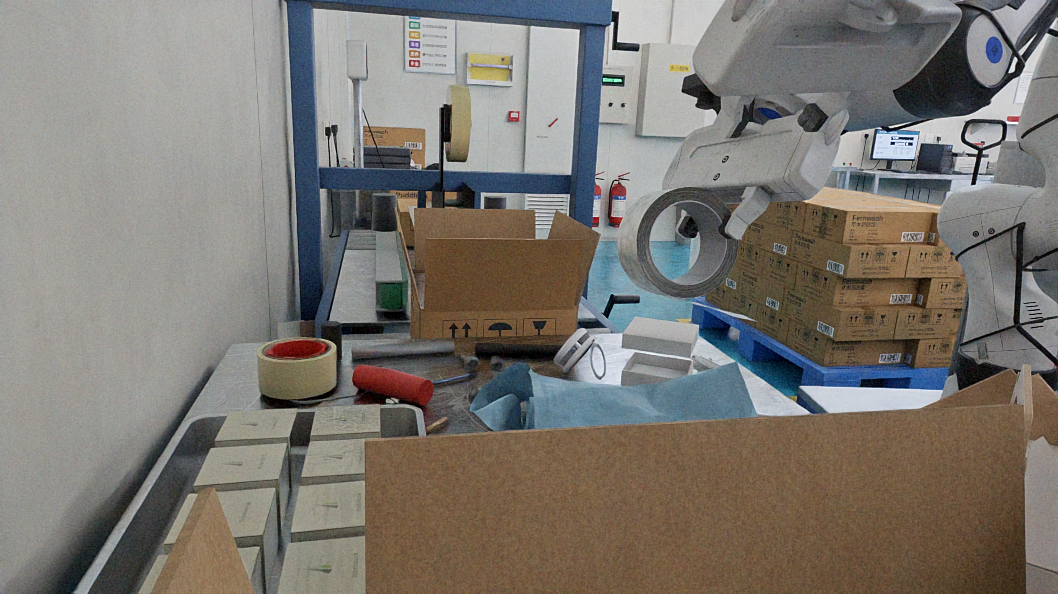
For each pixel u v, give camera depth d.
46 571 0.509
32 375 0.489
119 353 0.650
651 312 4.079
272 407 0.801
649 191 6.523
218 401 0.811
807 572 0.243
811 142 0.574
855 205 2.872
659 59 6.033
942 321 2.823
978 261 0.978
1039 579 0.285
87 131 0.586
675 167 0.740
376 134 4.060
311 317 1.950
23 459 0.477
